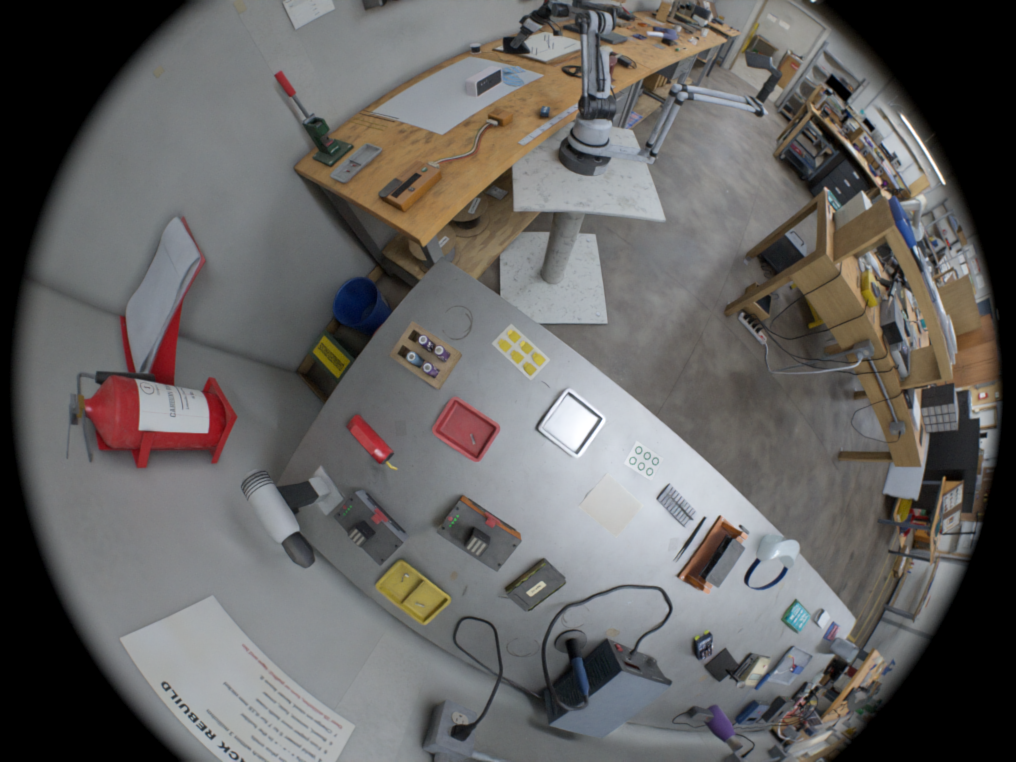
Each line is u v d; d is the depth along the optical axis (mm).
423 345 525
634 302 1543
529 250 1573
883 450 1357
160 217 363
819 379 1472
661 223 1619
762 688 420
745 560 516
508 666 495
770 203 1685
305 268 1073
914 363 513
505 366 586
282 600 356
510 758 265
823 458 1391
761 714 349
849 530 1278
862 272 662
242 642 214
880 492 1295
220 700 99
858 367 838
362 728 214
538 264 1561
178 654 103
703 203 1654
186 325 654
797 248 1264
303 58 387
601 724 352
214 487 426
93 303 241
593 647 499
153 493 260
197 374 631
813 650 422
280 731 122
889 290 548
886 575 1081
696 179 1688
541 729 375
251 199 635
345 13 330
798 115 1313
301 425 1019
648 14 984
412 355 516
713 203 1657
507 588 517
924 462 814
